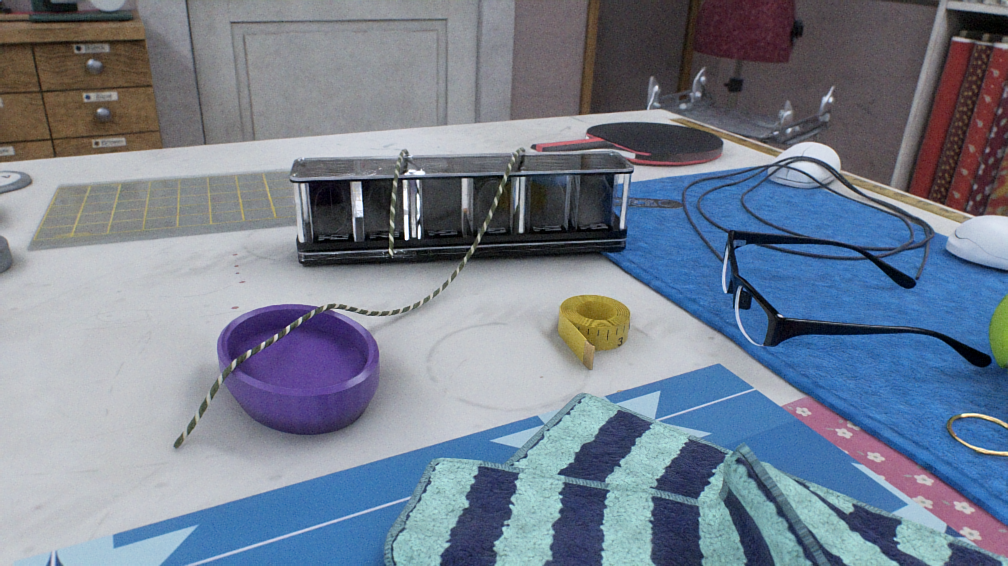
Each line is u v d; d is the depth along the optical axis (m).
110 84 1.743
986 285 0.536
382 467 0.330
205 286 0.489
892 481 0.336
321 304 0.473
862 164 2.590
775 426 0.371
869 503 0.321
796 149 0.758
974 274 0.554
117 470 0.321
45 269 0.501
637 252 0.564
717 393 0.396
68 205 0.607
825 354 0.435
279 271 0.515
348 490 0.315
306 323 0.411
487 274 0.526
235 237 0.567
